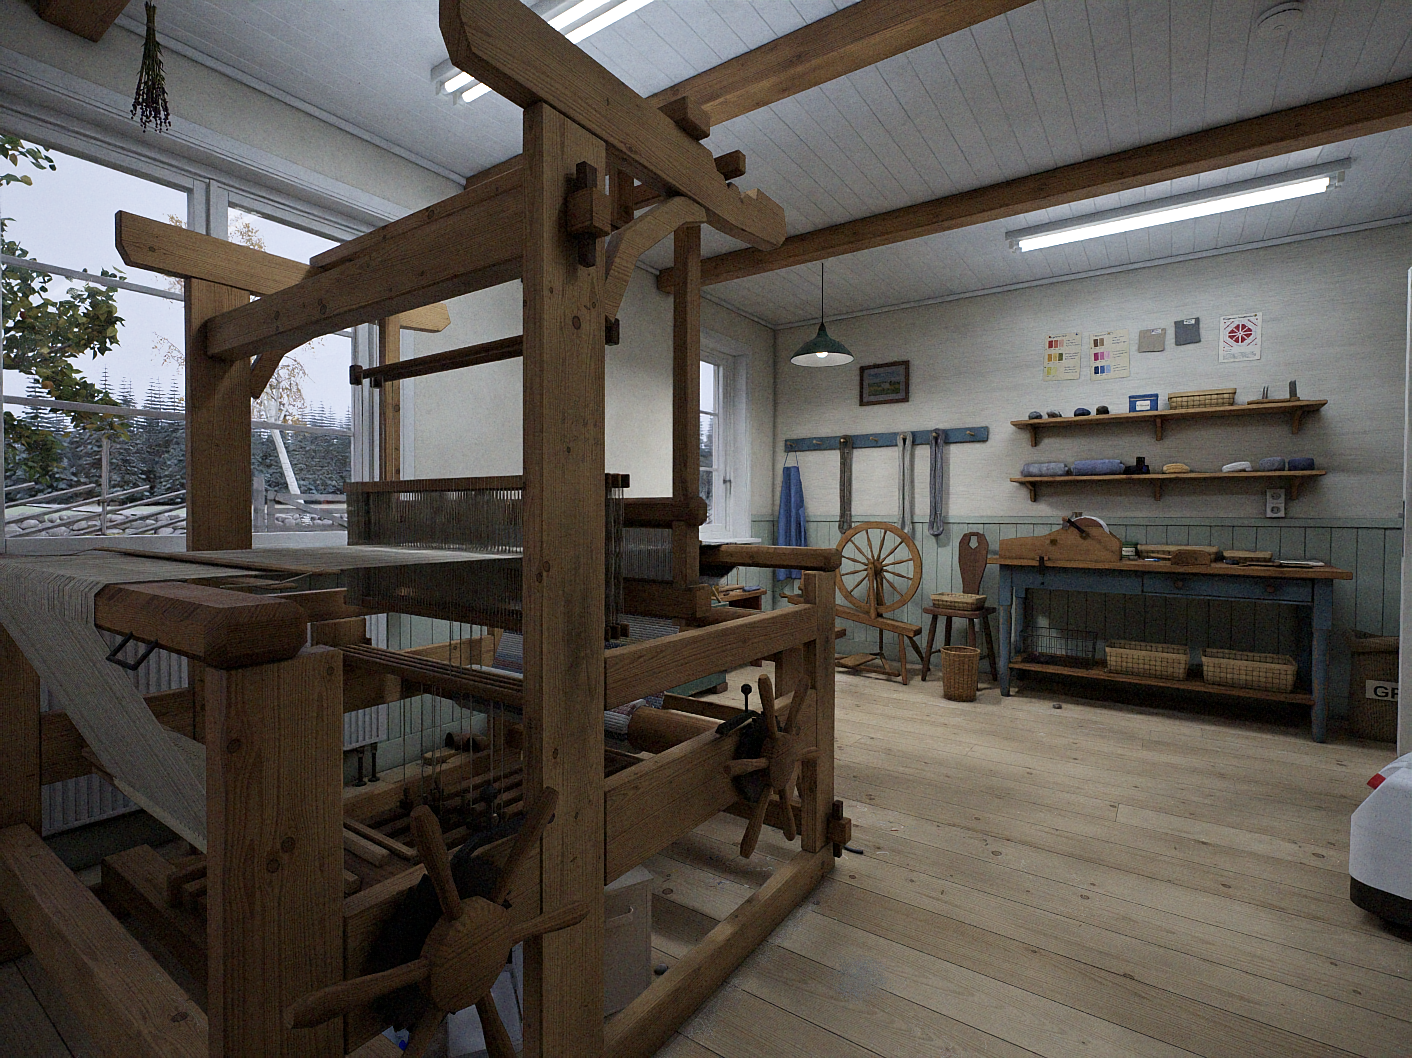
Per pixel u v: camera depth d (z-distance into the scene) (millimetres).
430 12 1906
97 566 1099
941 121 2419
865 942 1571
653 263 3810
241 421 1847
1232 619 3547
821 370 4862
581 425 1066
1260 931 1620
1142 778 2558
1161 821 2199
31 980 1431
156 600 751
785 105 2329
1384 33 1968
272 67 2142
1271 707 3454
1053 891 1788
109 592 838
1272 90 2234
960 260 3743
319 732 744
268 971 705
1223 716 3353
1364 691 3021
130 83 1943
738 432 4784
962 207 2946
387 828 1659
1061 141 2545
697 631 1373
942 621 4397
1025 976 1458
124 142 2012
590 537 1086
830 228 3299
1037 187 2777
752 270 3606
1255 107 2327
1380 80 2180
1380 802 1604
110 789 1859
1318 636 2963
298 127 2315
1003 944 1566
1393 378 3193
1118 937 1594
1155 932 1614
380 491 1824
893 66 2123
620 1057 1164
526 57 966
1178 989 1420
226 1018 676
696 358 1464
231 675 674
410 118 2417
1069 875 1867
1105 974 1466
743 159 1384
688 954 1387
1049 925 1639
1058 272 3921
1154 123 2425
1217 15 1900
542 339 999
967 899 1748
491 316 2977
